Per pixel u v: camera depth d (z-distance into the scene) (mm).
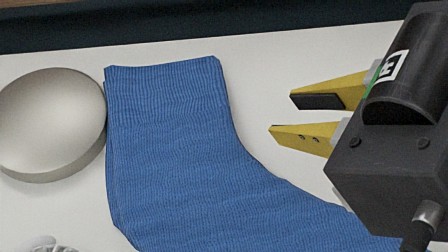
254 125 747
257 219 688
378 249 663
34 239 700
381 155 512
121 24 902
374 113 521
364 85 580
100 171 747
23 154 748
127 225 703
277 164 727
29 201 744
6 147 754
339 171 522
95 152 751
